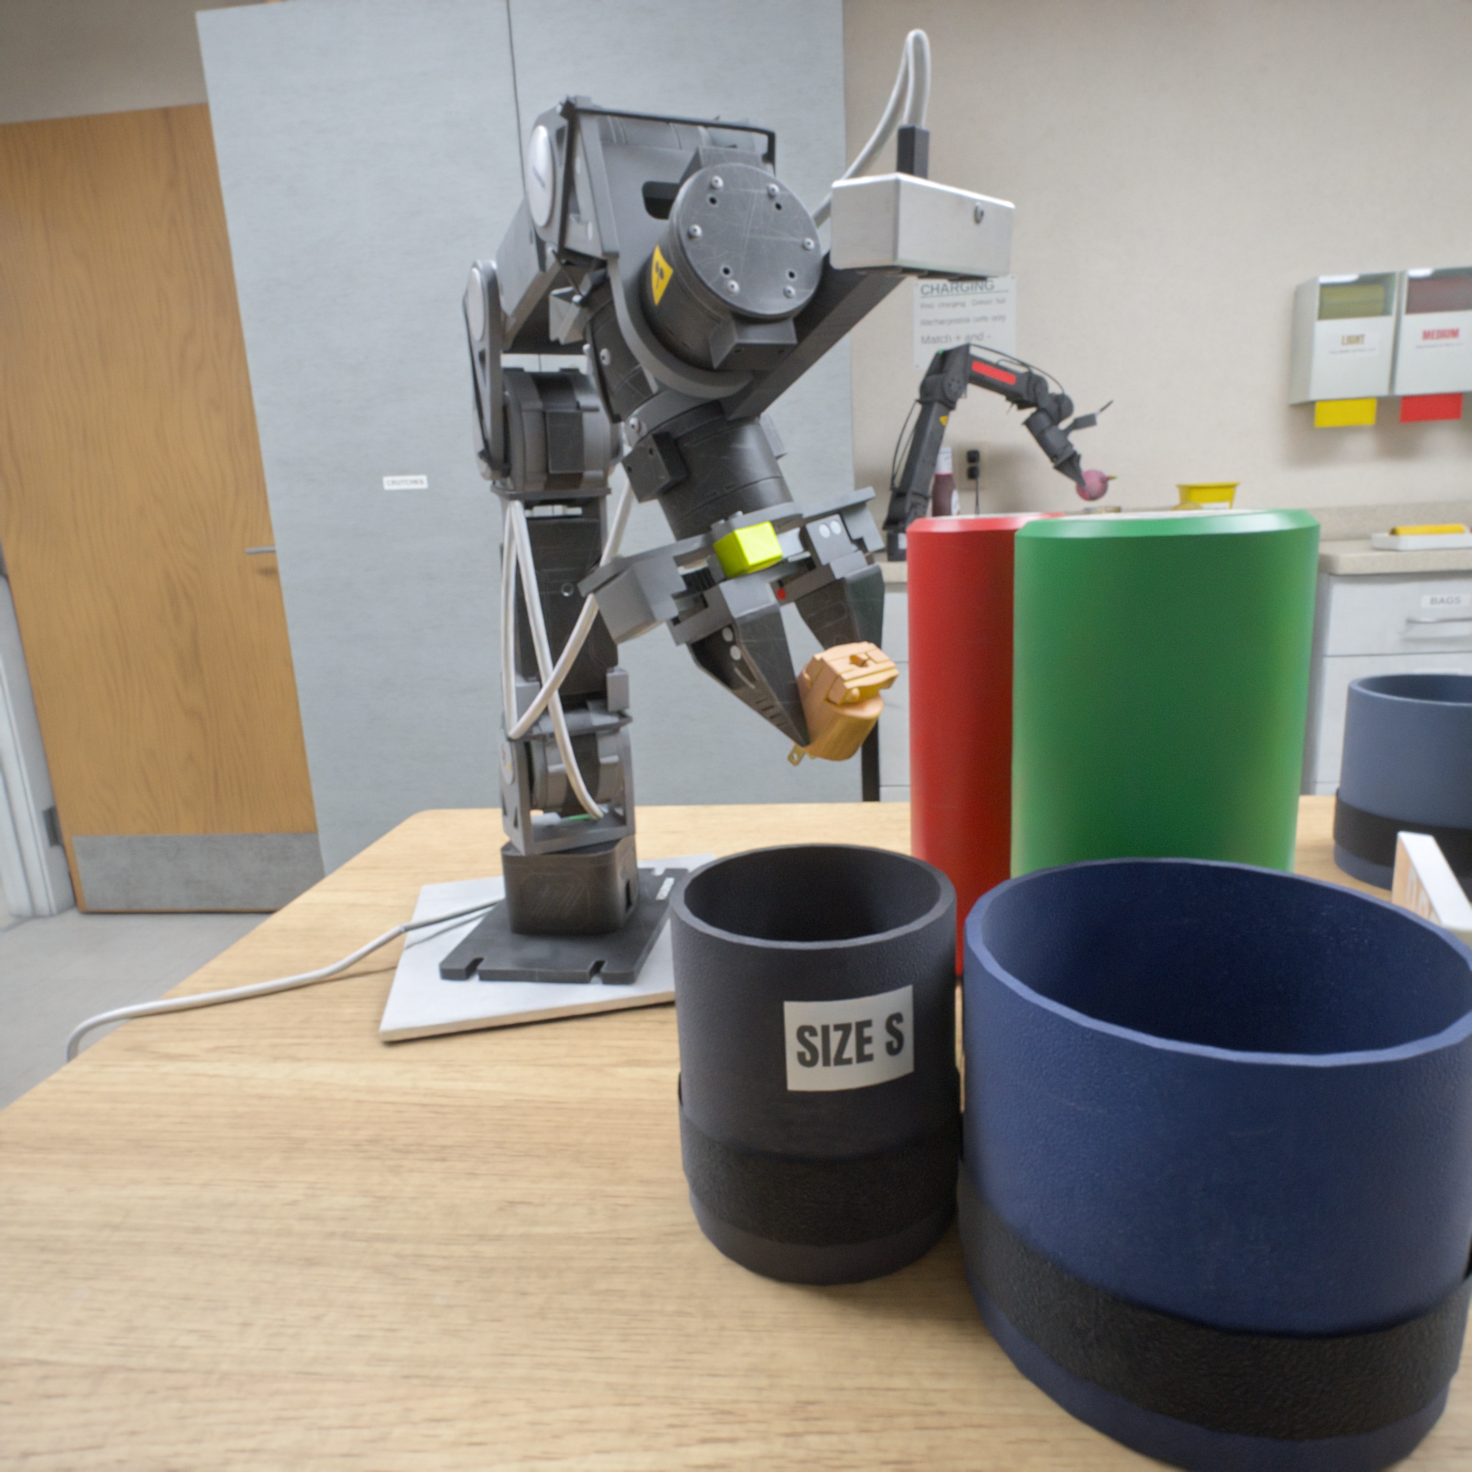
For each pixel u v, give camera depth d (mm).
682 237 341
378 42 1862
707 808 1011
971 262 356
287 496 2075
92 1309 396
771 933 471
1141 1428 312
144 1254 425
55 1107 538
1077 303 2382
